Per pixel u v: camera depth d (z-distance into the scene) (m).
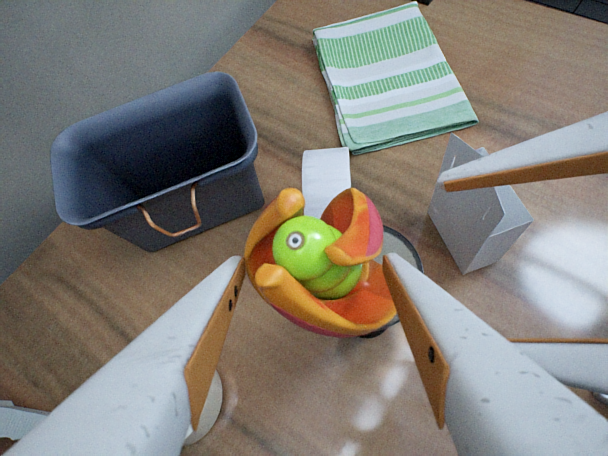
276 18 0.670
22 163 0.535
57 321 0.501
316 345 0.442
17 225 0.575
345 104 0.556
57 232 0.557
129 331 0.481
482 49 0.579
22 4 0.445
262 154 0.560
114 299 0.502
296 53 0.630
